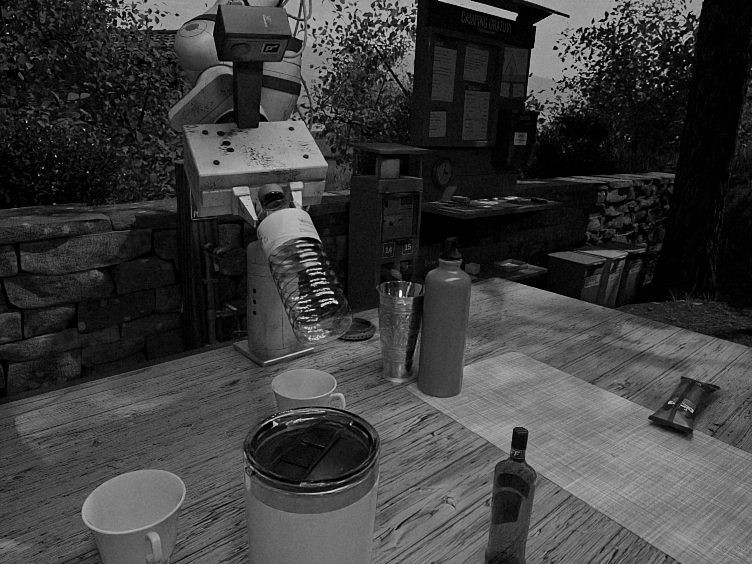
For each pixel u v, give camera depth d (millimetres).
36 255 1895
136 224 2089
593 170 5927
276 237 503
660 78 6694
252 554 406
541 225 4053
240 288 2450
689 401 843
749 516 636
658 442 782
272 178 574
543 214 3965
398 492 653
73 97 4014
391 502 635
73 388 866
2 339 1876
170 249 2196
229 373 939
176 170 2093
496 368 1001
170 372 934
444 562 551
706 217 4350
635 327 1250
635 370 1021
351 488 375
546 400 890
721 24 4121
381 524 600
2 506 602
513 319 1268
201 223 2104
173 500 538
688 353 1112
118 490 536
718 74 4157
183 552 550
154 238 2146
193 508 612
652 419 818
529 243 3926
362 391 896
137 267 2130
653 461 735
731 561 567
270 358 981
